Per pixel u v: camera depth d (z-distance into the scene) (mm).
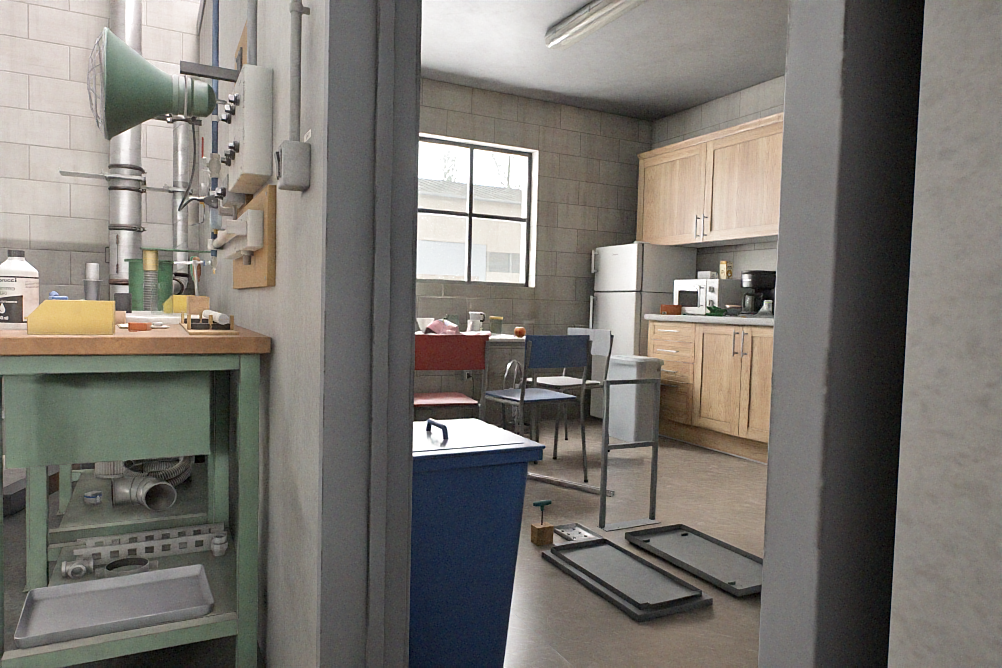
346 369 1136
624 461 4176
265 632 1743
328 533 1138
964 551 243
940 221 251
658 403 2997
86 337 1432
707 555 2574
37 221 3935
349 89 1113
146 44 4138
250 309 2023
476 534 1607
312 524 1234
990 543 236
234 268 2236
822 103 286
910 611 260
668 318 4833
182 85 1976
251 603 1633
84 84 4003
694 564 2479
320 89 1181
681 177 5145
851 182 283
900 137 297
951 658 247
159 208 4219
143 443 1773
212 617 1624
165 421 1794
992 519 235
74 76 3978
